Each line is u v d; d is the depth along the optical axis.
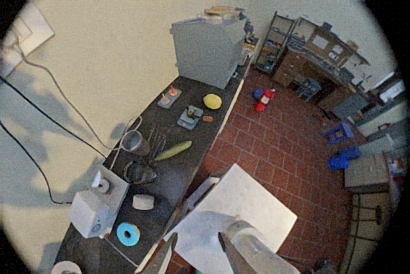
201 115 0.518
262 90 1.655
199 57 0.490
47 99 0.139
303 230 0.724
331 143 1.216
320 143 1.240
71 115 0.220
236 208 0.334
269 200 0.336
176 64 0.589
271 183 1.049
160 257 0.056
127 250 0.249
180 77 0.666
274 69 1.863
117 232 0.260
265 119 1.455
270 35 1.473
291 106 1.596
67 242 0.206
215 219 0.319
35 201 0.125
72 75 0.178
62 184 0.229
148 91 0.508
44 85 0.120
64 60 0.140
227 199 0.351
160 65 0.485
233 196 0.355
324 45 0.942
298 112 1.537
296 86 1.914
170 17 0.344
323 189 0.912
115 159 0.420
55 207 0.196
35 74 0.090
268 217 0.306
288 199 0.938
